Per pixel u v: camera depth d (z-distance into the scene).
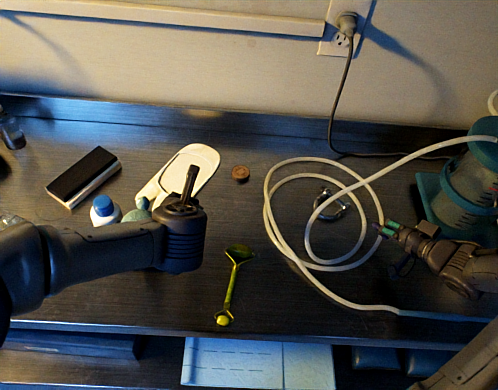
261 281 0.703
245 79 0.822
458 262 0.581
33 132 0.867
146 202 0.631
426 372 1.194
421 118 0.893
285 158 0.879
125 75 0.822
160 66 0.803
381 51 0.764
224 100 0.867
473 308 0.705
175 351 1.205
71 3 0.687
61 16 0.725
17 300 0.310
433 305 0.702
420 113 0.881
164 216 0.423
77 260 0.344
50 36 0.757
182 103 0.876
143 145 0.869
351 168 0.877
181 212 0.431
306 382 1.182
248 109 0.885
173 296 0.675
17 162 0.816
